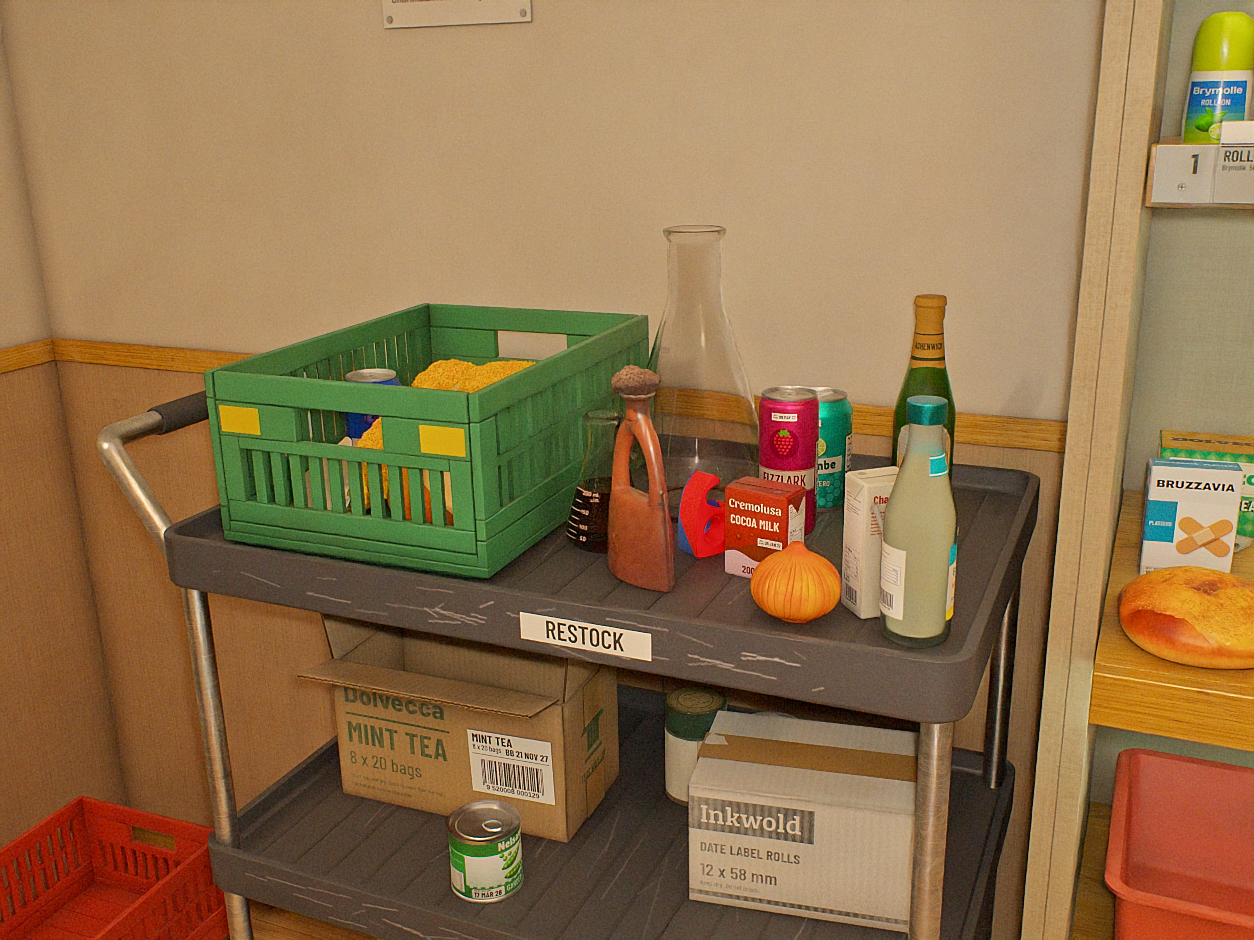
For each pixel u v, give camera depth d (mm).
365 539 1153
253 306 1763
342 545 1164
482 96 1521
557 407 1213
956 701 909
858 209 1372
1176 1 1173
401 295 1654
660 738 1535
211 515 1258
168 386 1867
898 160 1339
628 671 1670
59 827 1969
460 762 1349
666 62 1414
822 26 1332
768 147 1393
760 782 1186
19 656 1947
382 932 1221
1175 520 1058
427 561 1130
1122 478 1254
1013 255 1318
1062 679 985
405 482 1146
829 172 1373
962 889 1236
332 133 1626
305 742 1965
